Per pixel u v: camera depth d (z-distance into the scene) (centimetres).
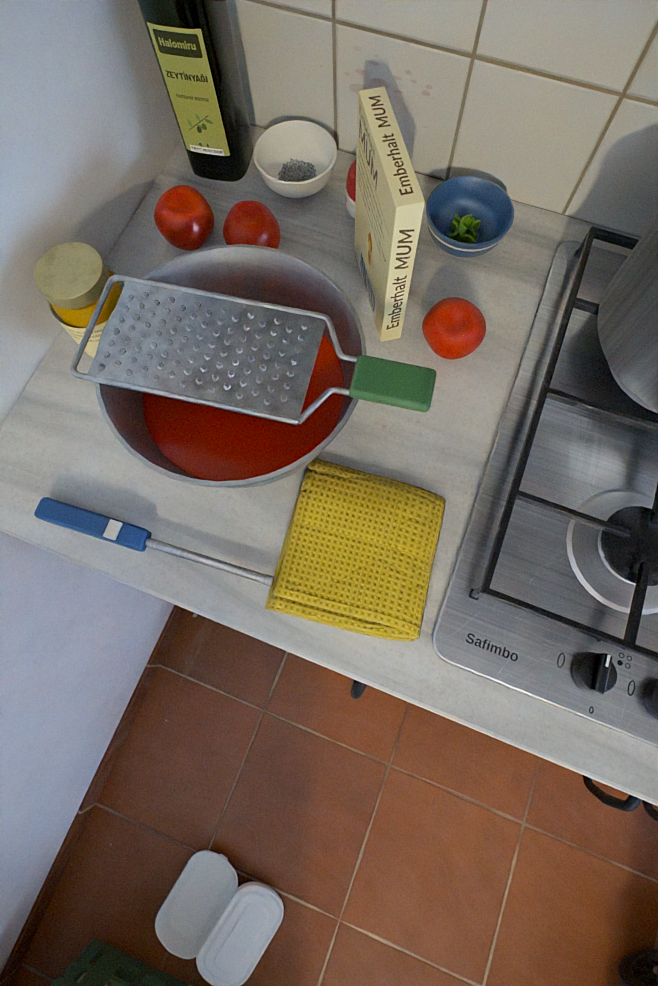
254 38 59.9
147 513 54.6
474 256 61.5
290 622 51.2
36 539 53.9
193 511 54.7
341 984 114.9
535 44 50.3
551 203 64.8
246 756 128.6
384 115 44.9
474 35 51.5
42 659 82.9
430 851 122.2
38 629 78.9
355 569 51.5
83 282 50.0
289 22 56.9
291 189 62.8
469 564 51.9
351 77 59.8
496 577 51.5
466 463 55.9
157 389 45.4
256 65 62.8
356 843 122.8
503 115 57.3
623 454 55.2
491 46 51.8
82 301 50.4
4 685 75.7
